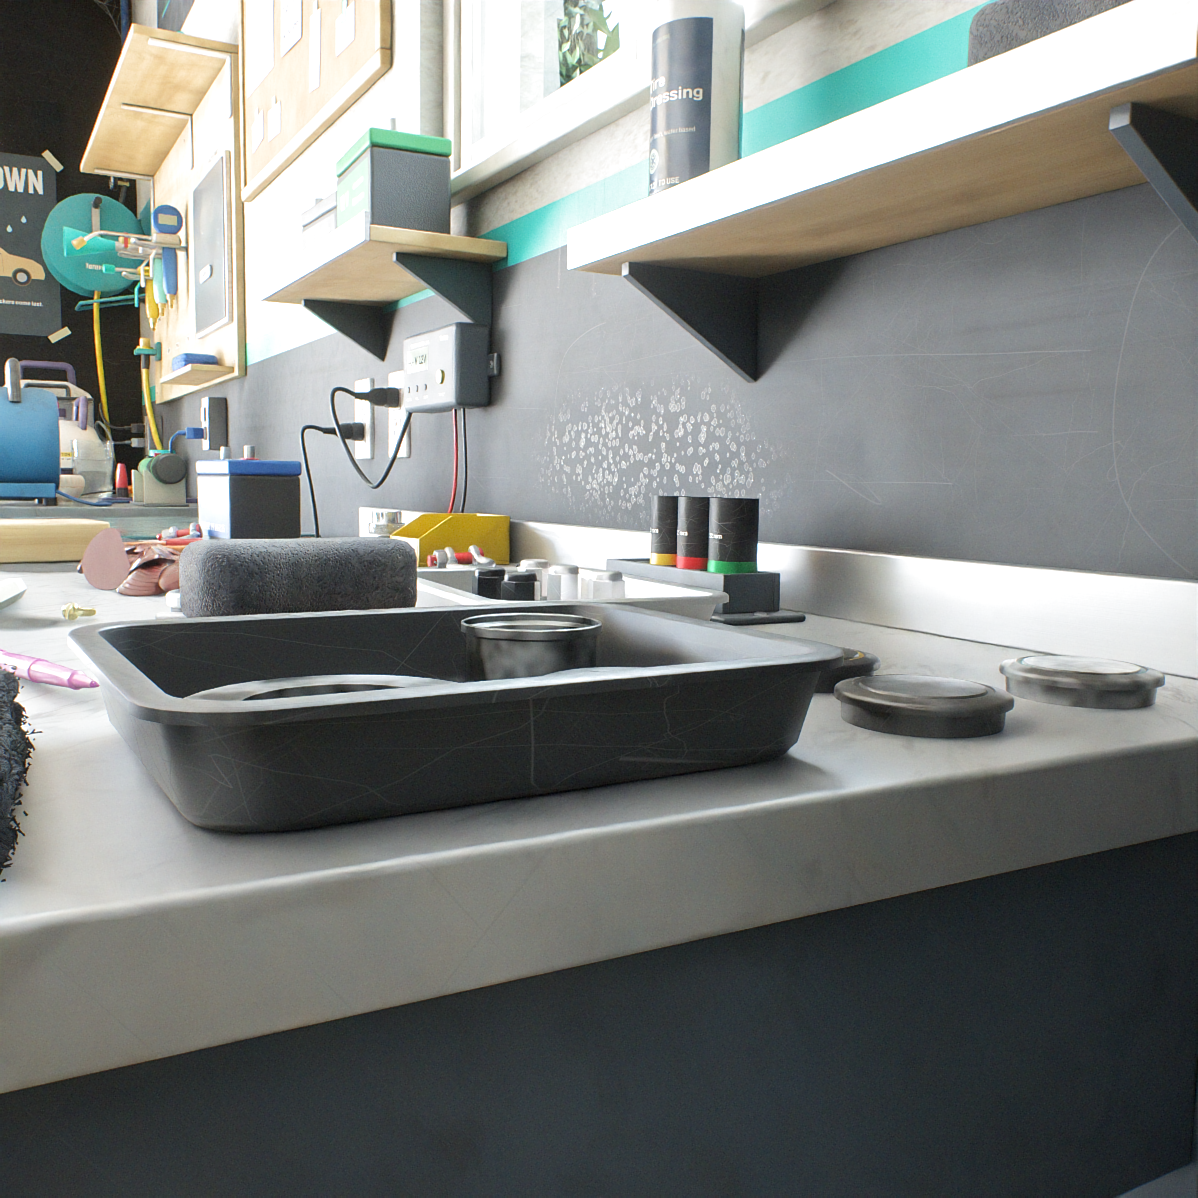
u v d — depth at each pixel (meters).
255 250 2.203
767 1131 0.350
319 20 1.716
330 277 1.324
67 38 3.489
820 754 0.362
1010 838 0.354
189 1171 0.263
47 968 0.221
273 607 0.475
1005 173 0.534
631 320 0.975
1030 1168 0.414
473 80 1.355
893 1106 0.376
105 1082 0.252
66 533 1.076
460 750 0.286
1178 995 0.449
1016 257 0.617
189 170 2.693
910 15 0.679
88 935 0.224
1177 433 0.539
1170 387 0.541
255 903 0.239
